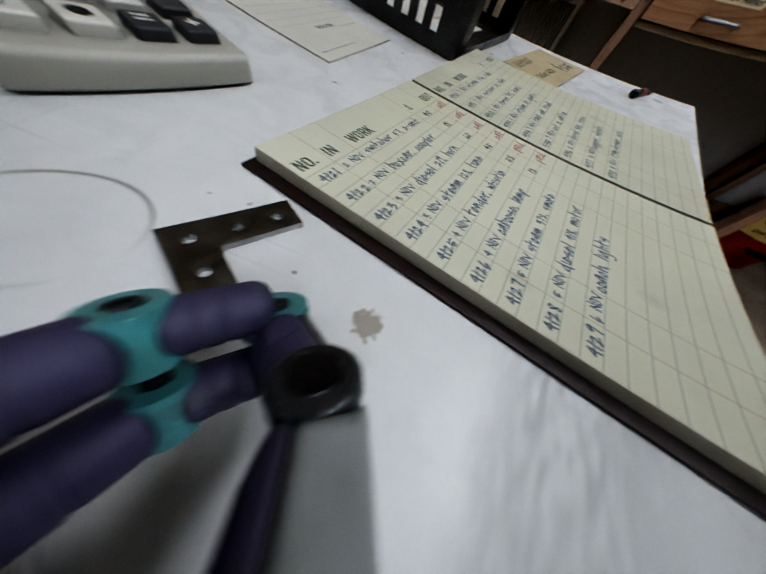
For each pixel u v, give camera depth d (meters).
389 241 0.145
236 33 0.255
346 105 0.236
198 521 0.078
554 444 0.113
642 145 0.308
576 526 0.099
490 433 0.108
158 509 0.078
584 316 0.141
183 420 0.060
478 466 0.101
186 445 0.086
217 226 0.128
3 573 0.067
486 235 0.161
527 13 1.691
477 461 0.102
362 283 0.134
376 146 0.189
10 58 0.141
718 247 0.211
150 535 0.076
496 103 0.292
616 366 0.128
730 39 1.108
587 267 0.166
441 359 0.121
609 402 0.127
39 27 0.149
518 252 0.159
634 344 0.138
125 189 0.133
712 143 1.715
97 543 0.074
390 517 0.087
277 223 0.138
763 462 0.119
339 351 0.052
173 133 0.162
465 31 0.347
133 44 0.167
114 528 0.076
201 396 0.060
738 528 0.114
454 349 0.125
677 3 1.117
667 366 0.135
